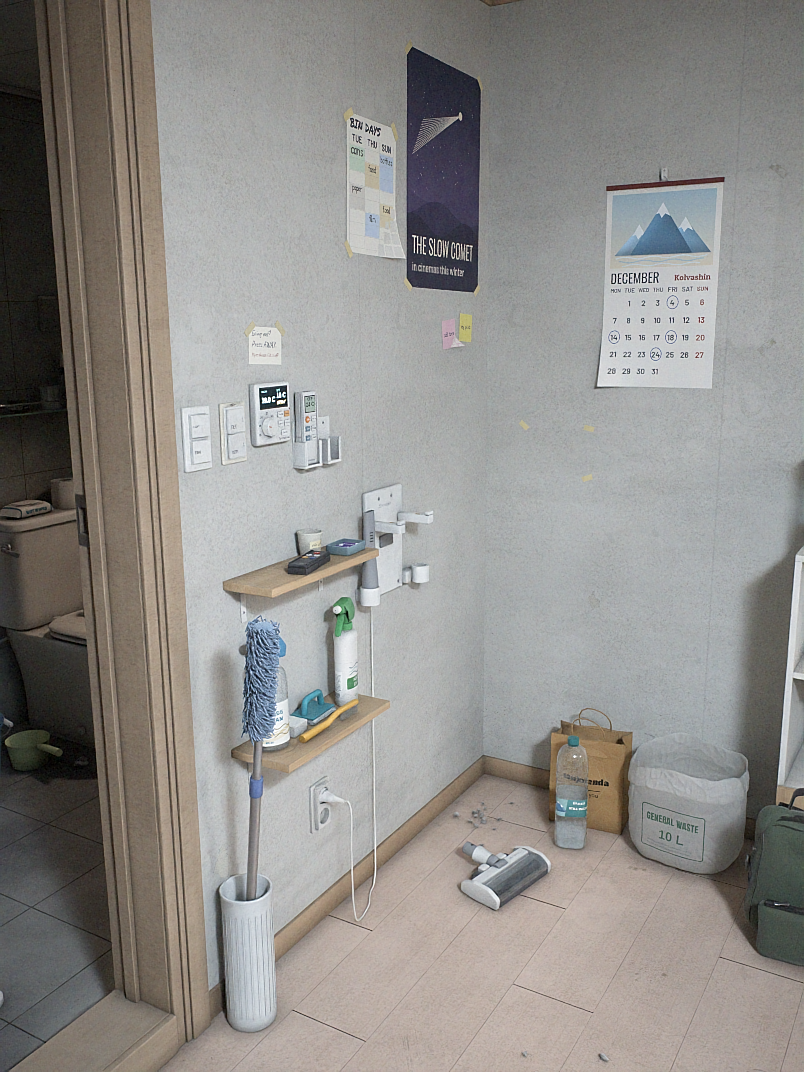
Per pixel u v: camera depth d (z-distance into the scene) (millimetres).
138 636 1771
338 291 2181
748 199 2417
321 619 2255
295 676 2189
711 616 2663
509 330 2807
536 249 2720
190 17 1711
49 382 3523
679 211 2504
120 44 1574
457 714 2934
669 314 2566
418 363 2520
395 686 2588
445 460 2702
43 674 3377
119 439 1701
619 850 2668
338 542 2198
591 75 2554
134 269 1646
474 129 2650
